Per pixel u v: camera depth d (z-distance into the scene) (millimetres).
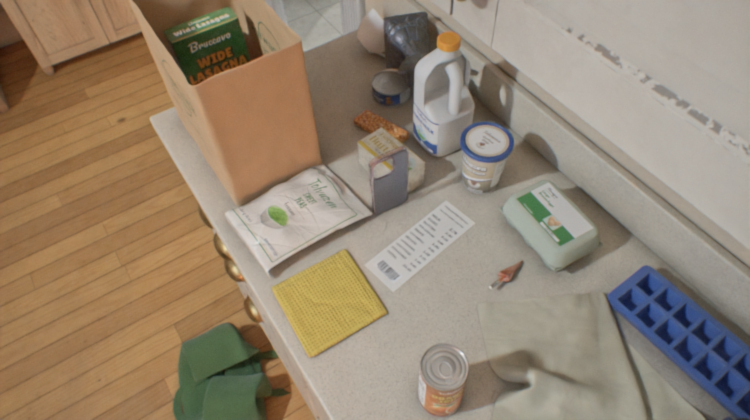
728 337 869
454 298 957
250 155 1010
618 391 850
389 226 1050
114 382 1833
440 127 1076
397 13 1366
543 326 921
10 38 2909
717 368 855
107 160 2419
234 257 1020
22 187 2342
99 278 2069
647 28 449
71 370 1862
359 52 1357
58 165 2410
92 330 1946
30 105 2642
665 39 440
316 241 1035
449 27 1250
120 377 1842
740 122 425
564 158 1086
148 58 2826
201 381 1774
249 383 1682
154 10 1055
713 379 830
